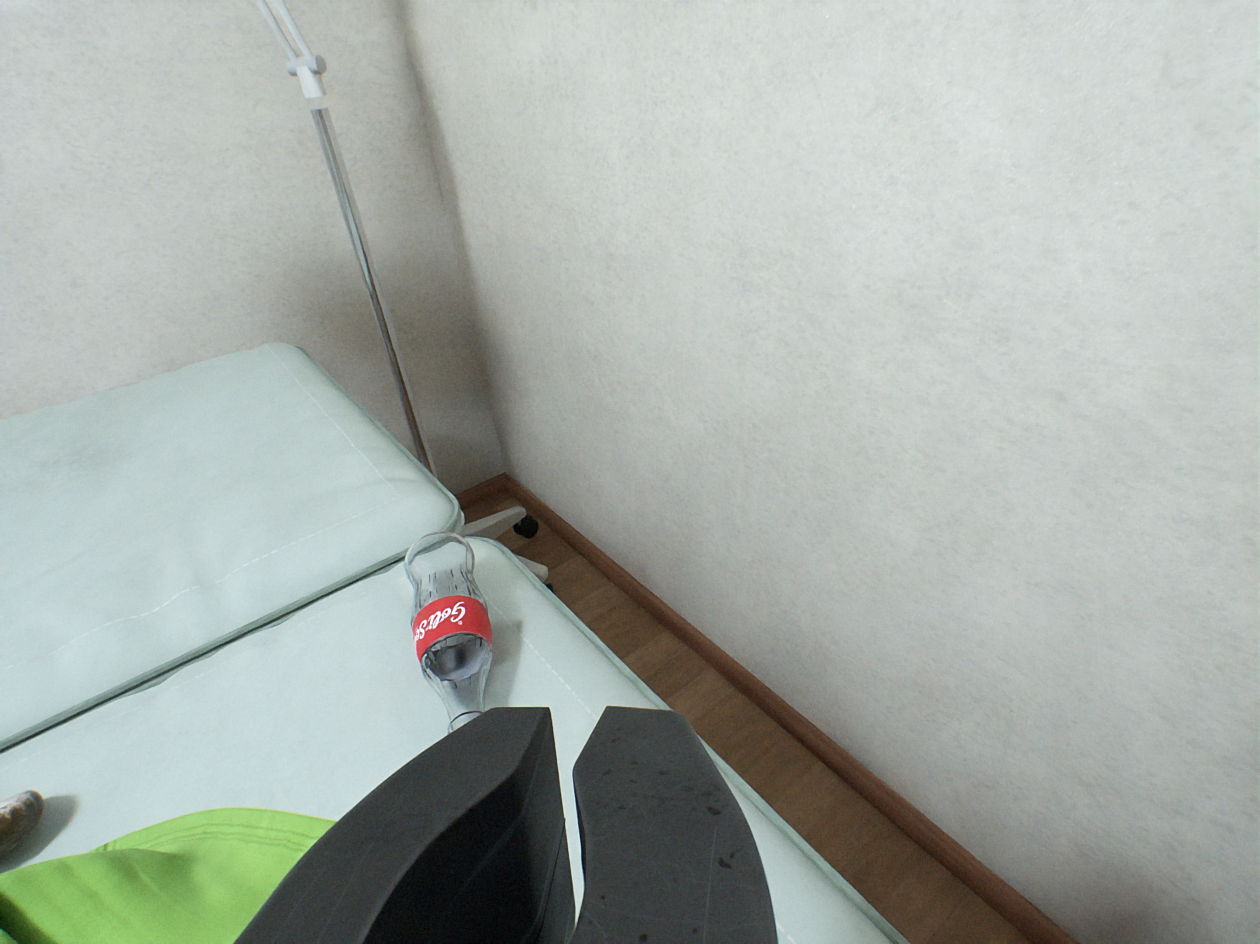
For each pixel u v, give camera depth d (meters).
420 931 0.096
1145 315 0.517
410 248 1.478
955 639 0.799
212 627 0.553
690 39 0.762
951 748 0.879
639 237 0.978
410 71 1.345
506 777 0.113
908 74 0.587
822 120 0.670
